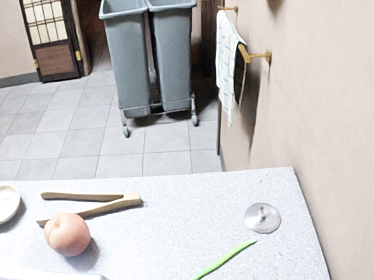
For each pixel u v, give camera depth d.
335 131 0.429
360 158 0.358
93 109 2.352
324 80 0.450
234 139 1.343
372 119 0.323
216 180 0.600
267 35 0.729
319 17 0.431
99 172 1.838
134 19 1.584
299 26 0.520
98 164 1.890
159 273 0.454
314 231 0.496
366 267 0.326
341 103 0.402
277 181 0.590
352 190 0.380
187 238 0.503
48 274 0.380
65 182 0.604
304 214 0.526
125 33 1.628
